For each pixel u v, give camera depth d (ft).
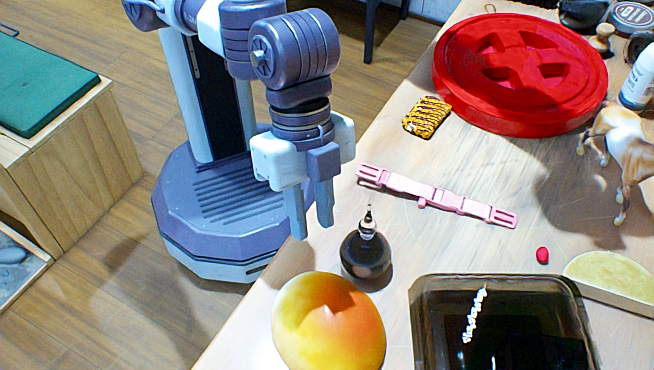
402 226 2.841
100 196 6.224
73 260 6.032
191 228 5.305
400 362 2.405
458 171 3.064
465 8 4.005
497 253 2.739
